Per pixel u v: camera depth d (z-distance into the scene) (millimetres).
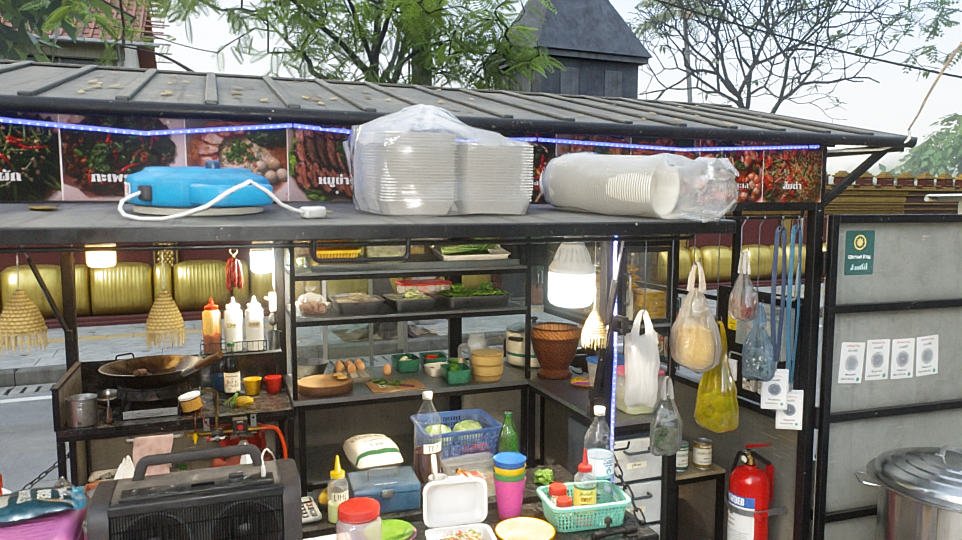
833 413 2519
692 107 2971
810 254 2462
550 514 1986
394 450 3155
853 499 2602
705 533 3098
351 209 1676
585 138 2097
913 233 2570
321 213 1412
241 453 1762
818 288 2468
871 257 2521
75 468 2849
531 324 3560
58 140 1625
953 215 2588
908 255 2573
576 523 1979
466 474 2200
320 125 1804
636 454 2694
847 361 2532
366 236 1336
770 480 2710
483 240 1478
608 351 2193
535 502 2199
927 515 2182
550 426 3798
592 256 3250
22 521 1537
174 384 2922
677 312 3197
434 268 3103
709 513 3068
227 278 3102
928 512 2179
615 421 2655
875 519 2644
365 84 2727
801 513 2542
